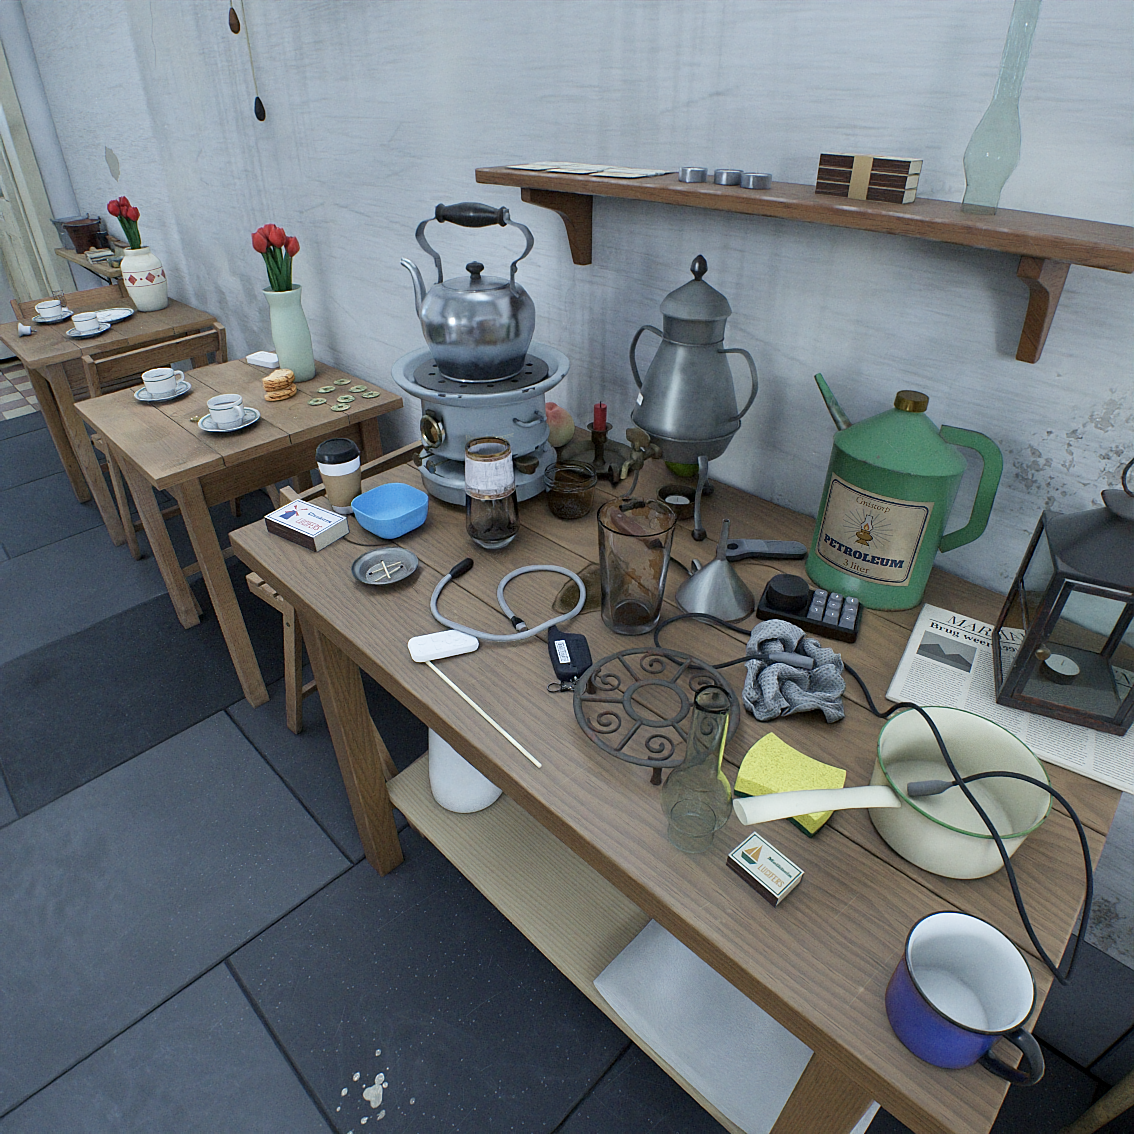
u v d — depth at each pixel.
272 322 1.809
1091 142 0.687
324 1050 1.209
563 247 1.255
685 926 0.571
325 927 1.401
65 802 1.639
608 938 1.158
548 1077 1.178
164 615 2.245
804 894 0.582
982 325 0.836
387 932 1.395
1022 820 0.605
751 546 0.995
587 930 1.169
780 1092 0.948
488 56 1.193
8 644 2.120
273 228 1.690
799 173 0.915
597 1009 1.273
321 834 1.583
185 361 2.992
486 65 1.204
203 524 1.598
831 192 0.806
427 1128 1.112
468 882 1.488
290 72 1.618
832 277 0.943
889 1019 0.491
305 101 1.623
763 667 0.778
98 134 2.701
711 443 0.971
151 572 2.447
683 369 0.936
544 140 1.186
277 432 1.619
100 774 1.717
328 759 1.764
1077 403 0.796
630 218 1.131
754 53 0.888
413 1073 1.181
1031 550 0.770
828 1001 0.509
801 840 0.625
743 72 0.909
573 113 1.122
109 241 3.123
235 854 1.536
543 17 1.084
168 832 1.579
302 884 1.480
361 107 1.488
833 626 0.847
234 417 1.610
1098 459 0.803
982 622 0.871
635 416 1.009
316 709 1.907
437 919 1.419
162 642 2.134
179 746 1.793
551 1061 1.199
